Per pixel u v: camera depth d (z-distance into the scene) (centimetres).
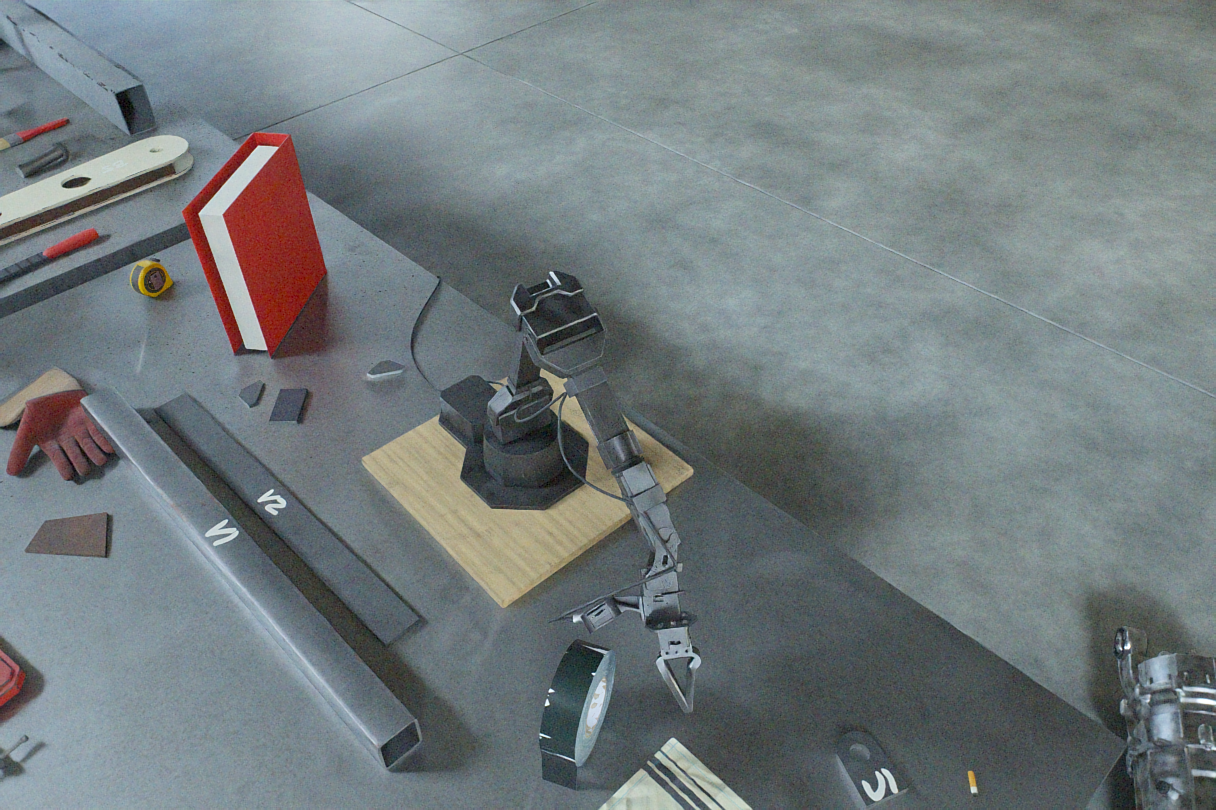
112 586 145.4
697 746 124.7
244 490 157.8
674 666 133.4
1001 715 127.1
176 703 130.8
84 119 259.4
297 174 187.5
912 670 132.2
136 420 163.3
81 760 125.1
